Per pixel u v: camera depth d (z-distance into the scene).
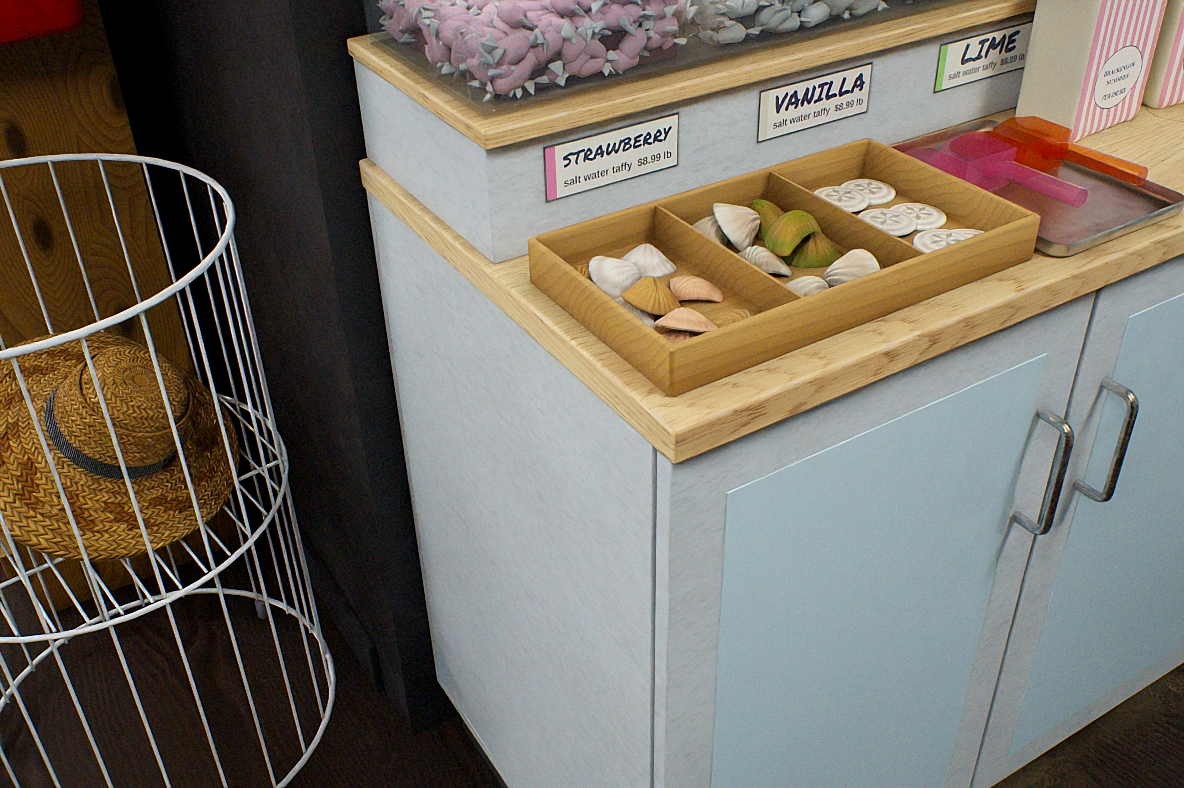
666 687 0.920
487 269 0.952
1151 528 1.271
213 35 1.324
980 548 1.084
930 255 0.869
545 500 1.012
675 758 0.977
